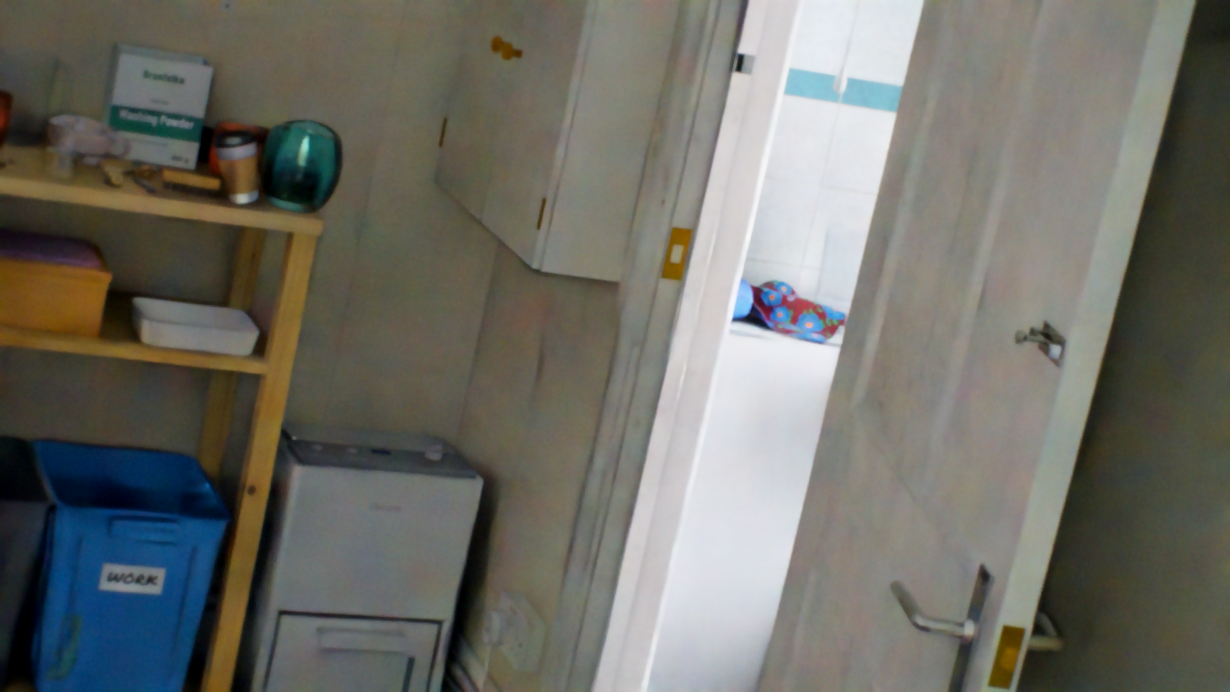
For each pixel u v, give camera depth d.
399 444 4.763
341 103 4.779
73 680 4.536
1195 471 2.877
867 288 3.384
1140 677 2.927
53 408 4.767
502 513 4.771
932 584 2.929
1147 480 2.957
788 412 4.810
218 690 4.600
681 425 4.334
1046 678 3.098
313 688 4.685
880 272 3.339
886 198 3.370
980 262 2.974
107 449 4.754
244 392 4.872
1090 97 2.738
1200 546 2.853
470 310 4.967
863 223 5.162
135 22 4.623
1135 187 2.609
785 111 5.044
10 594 4.450
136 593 4.519
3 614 4.457
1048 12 2.910
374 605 4.679
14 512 4.405
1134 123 2.592
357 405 4.948
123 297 4.675
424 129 4.842
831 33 5.043
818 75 5.045
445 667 4.895
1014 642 2.711
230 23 4.676
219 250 4.783
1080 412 2.659
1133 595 2.957
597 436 4.356
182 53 4.603
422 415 4.995
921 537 2.995
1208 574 2.835
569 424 4.528
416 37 4.789
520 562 4.664
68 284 4.366
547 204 4.319
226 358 4.449
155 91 4.521
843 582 3.264
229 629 4.575
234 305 4.752
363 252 4.870
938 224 3.175
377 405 4.961
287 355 4.472
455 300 4.952
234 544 4.537
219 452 4.819
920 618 2.756
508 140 4.507
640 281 4.279
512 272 4.863
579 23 4.267
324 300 4.872
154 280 4.761
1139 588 2.948
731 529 4.839
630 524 4.345
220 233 4.775
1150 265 2.999
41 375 4.744
